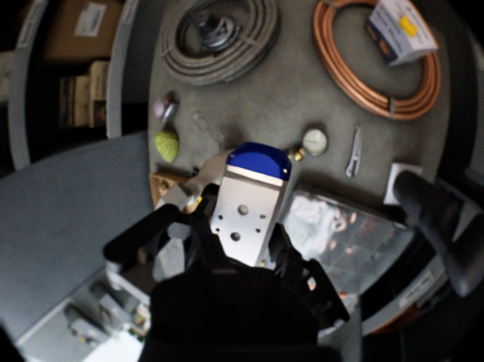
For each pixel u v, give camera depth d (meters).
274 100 0.354
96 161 0.382
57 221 0.258
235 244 0.126
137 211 0.609
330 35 0.217
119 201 0.507
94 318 0.551
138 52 0.462
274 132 0.382
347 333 0.592
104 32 0.237
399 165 0.262
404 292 0.211
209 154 0.475
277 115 0.365
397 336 0.181
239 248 0.125
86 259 0.363
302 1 0.212
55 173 0.245
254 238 0.121
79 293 0.492
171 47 0.337
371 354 0.173
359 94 0.237
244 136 0.416
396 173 0.271
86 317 0.473
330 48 0.232
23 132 0.117
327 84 0.291
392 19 0.085
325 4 0.179
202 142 0.470
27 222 0.149
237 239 0.130
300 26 0.252
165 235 0.093
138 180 0.583
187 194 0.214
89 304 0.546
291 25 0.259
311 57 0.279
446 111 0.138
